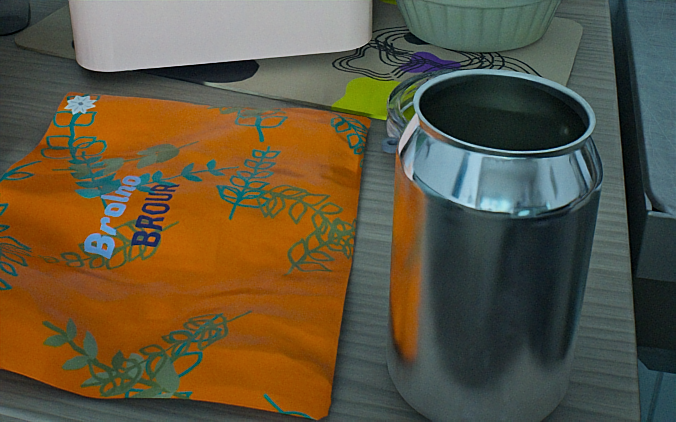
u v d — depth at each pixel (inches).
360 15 22.39
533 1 22.15
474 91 12.73
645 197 20.95
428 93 12.10
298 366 13.03
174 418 12.54
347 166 18.03
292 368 12.98
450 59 22.90
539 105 12.64
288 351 13.22
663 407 38.46
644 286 21.17
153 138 19.05
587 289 15.12
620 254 15.97
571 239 11.01
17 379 13.12
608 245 16.21
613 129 19.97
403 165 11.48
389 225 16.75
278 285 14.78
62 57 22.98
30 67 22.45
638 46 28.20
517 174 10.65
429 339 11.71
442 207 10.92
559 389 12.16
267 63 22.60
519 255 10.83
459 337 11.43
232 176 17.46
